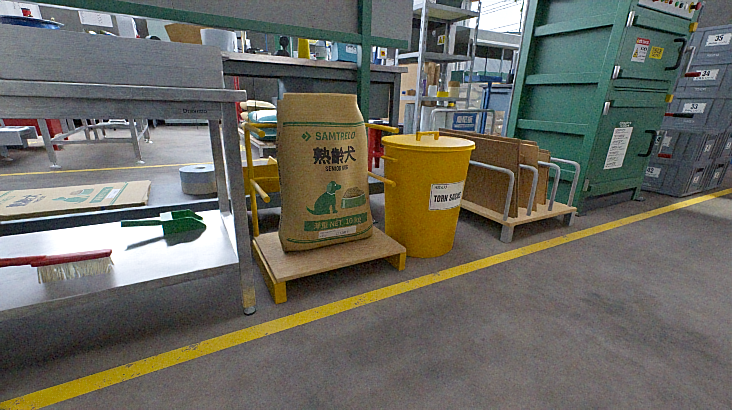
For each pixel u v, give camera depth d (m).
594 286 1.317
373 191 1.971
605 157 2.098
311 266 1.195
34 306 0.797
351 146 1.241
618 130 2.074
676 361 0.953
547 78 2.192
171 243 1.116
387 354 0.935
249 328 1.020
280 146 1.183
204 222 1.293
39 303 0.800
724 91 2.602
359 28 1.581
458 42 11.307
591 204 2.219
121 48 0.805
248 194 1.745
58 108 0.714
